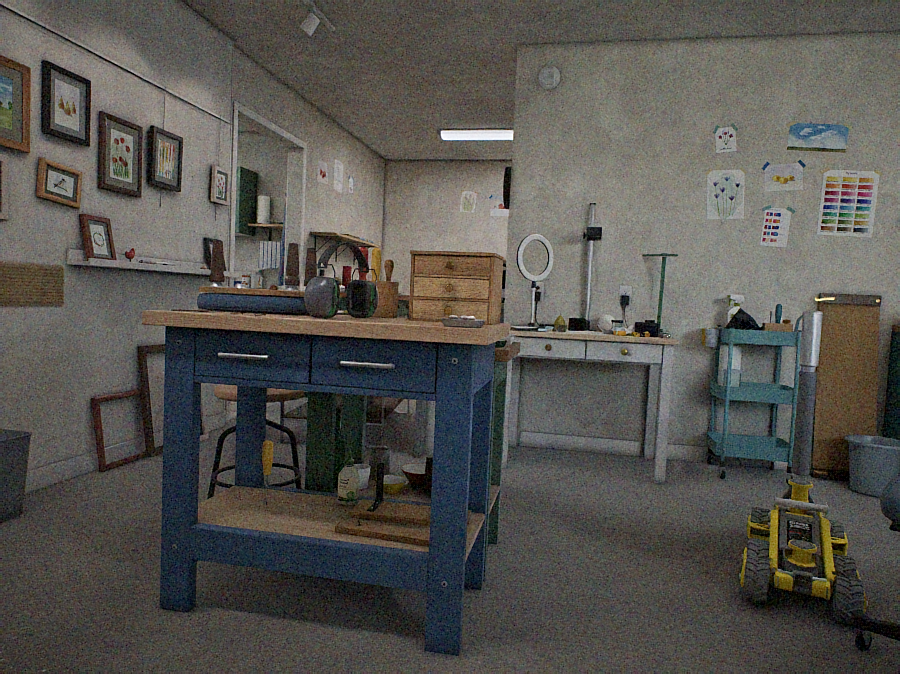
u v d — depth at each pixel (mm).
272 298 1779
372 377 1574
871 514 2856
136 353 3230
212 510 1832
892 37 3402
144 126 3192
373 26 3633
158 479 2884
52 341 2709
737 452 3349
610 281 3756
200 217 3702
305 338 1605
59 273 561
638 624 1764
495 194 6919
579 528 2503
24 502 2505
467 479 1542
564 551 2262
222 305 1797
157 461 3179
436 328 1495
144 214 3229
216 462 2393
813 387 2300
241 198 5922
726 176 3600
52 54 2625
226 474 3011
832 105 3475
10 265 513
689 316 3676
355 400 2378
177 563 1710
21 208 2523
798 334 3244
